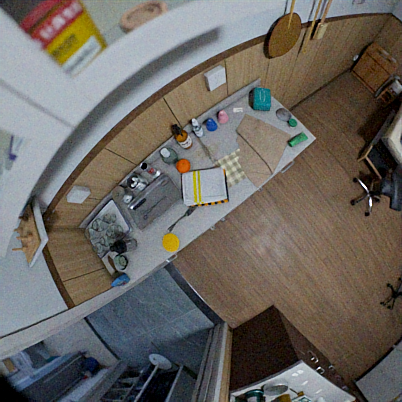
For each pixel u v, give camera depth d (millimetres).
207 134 828
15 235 339
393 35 878
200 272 1501
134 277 729
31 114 107
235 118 831
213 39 437
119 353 1325
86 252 712
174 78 502
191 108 704
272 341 874
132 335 1391
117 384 863
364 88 1700
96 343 1365
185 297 1461
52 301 340
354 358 992
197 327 1379
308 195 1536
